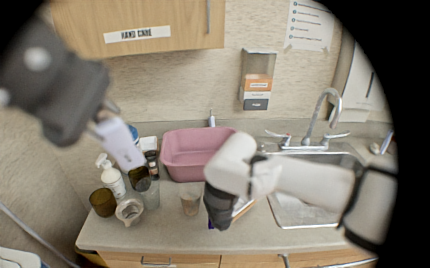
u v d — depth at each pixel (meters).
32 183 0.979
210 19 0.435
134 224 0.614
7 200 0.814
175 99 0.905
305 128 0.937
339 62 0.716
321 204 0.279
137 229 0.604
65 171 1.258
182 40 0.470
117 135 0.314
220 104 0.908
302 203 0.838
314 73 0.778
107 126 0.304
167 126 0.979
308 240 0.529
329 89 0.657
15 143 0.867
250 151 0.379
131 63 0.807
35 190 1.000
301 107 0.886
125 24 0.449
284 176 0.302
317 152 0.848
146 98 0.908
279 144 0.894
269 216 0.608
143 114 0.963
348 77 0.678
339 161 0.864
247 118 0.938
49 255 1.074
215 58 0.778
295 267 0.700
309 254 0.627
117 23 0.448
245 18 0.671
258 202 0.655
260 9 0.645
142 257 0.676
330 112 0.887
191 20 0.439
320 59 0.736
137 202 0.625
